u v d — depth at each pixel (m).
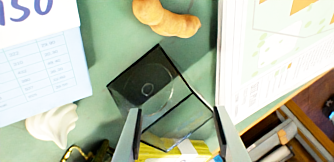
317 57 0.586
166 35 0.320
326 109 3.869
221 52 0.407
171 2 0.319
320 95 3.599
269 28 0.426
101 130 0.423
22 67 0.250
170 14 0.308
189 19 0.327
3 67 0.241
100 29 0.299
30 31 0.230
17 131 0.342
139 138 0.155
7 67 0.243
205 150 0.605
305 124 2.318
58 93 0.290
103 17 0.290
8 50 0.233
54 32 0.241
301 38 0.496
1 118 0.277
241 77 0.489
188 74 0.431
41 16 0.226
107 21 0.296
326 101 3.863
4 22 0.215
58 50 0.256
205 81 0.468
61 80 0.281
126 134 0.149
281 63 0.526
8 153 0.361
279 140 2.131
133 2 0.284
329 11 0.478
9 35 0.224
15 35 0.226
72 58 0.269
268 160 2.147
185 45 0.382
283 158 2.131
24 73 0.255
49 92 0.284
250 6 0.369
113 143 0.463
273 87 0.583
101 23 0.294
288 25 0.446
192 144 0.582
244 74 0.487
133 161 0.145
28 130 0.331
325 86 3.450
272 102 0.674
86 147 0.434
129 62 0.353
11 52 0.235
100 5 0.279
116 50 0.329
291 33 0.468
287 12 0.420
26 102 0.278
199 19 0.360
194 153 0.561
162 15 0.298
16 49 0.236
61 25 0.239
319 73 0.642
